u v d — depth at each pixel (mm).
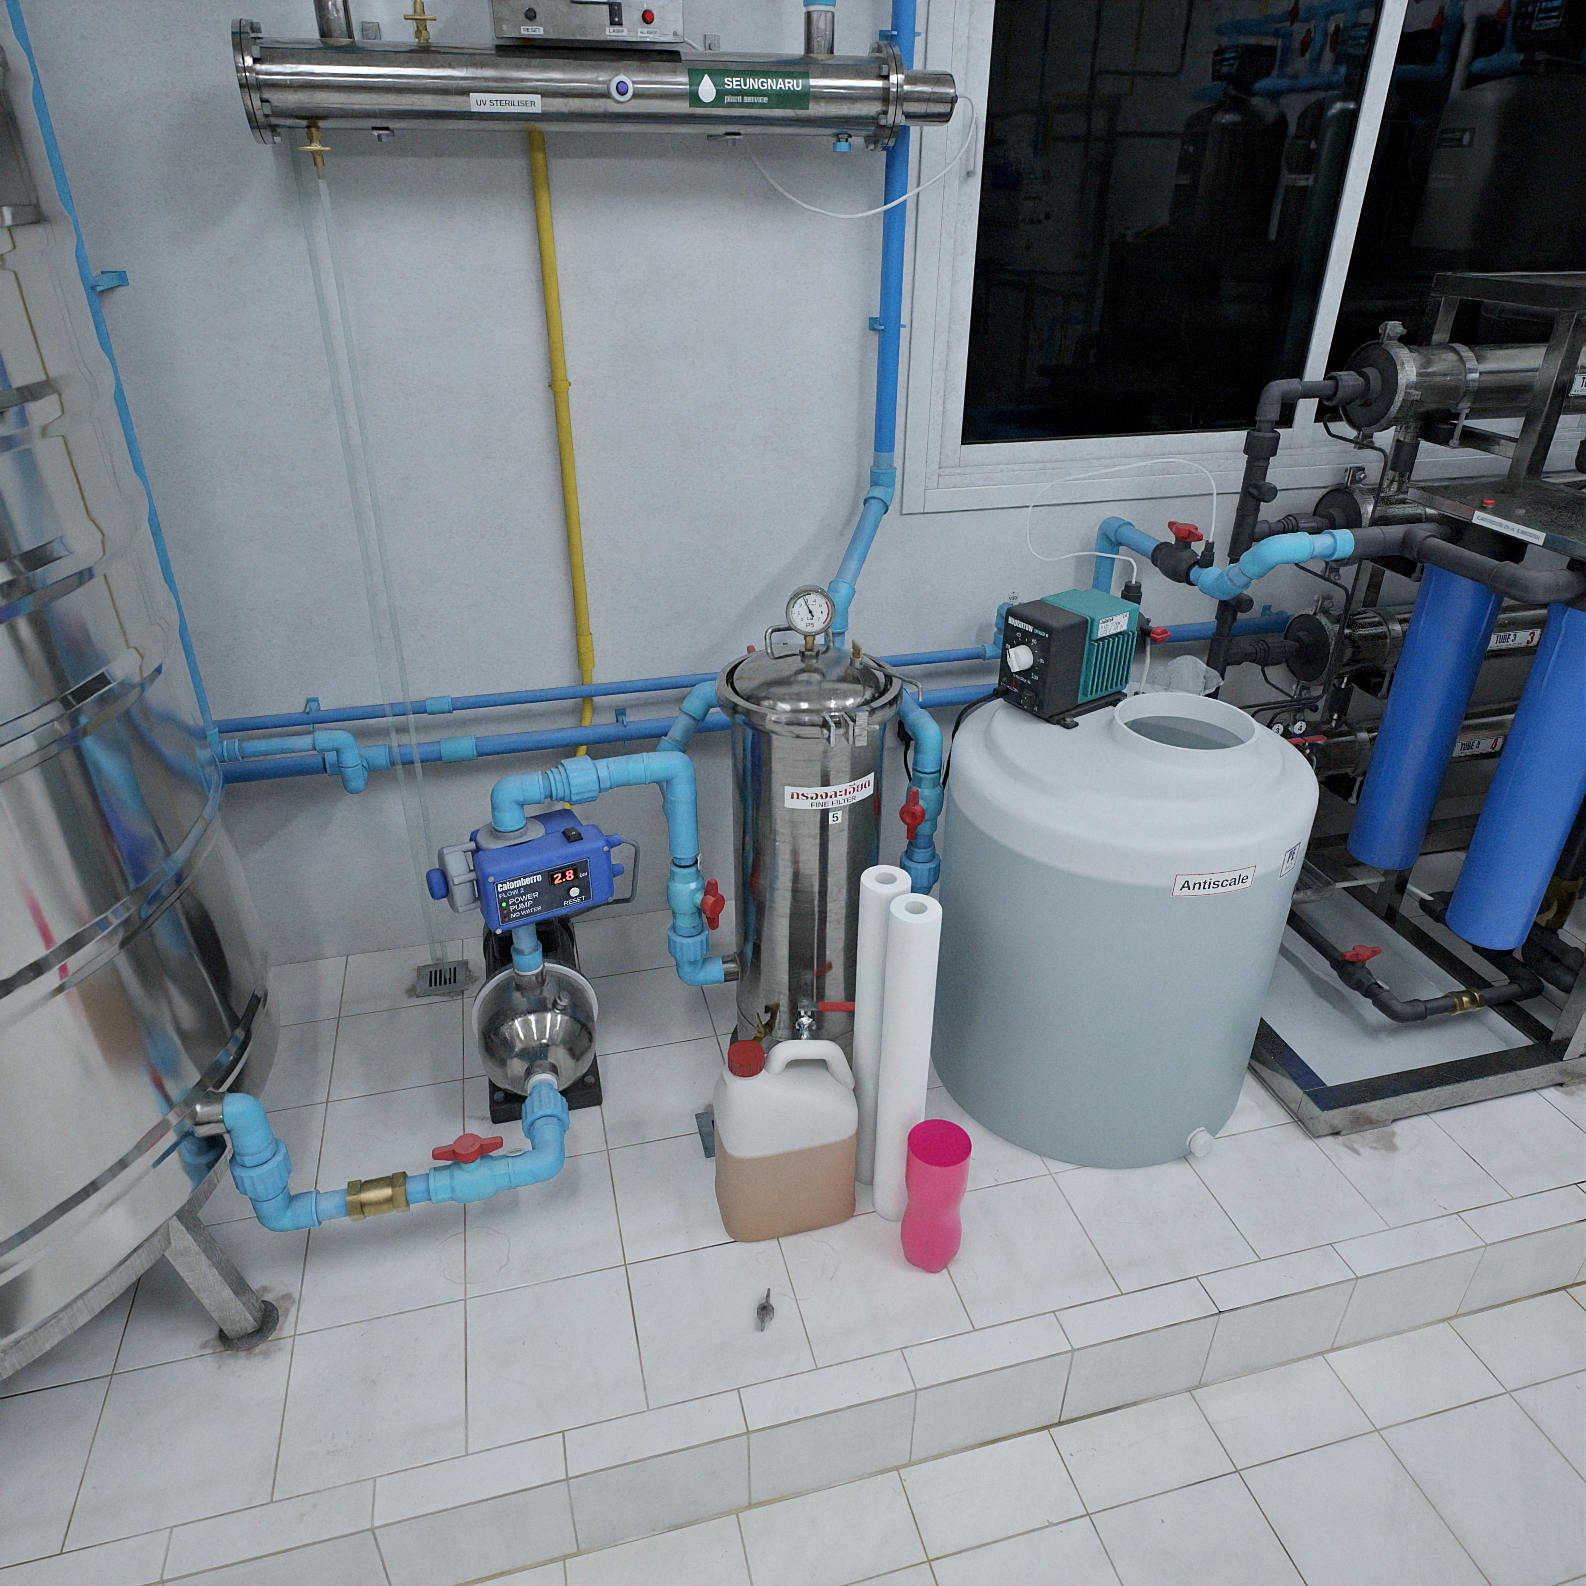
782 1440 1313
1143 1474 1397
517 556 1808
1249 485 1755
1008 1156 1654
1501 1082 1727
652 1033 1887
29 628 980
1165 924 1412
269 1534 1189
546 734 1898
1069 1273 1478
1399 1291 1519
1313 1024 1883
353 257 1557
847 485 1894
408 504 1728
